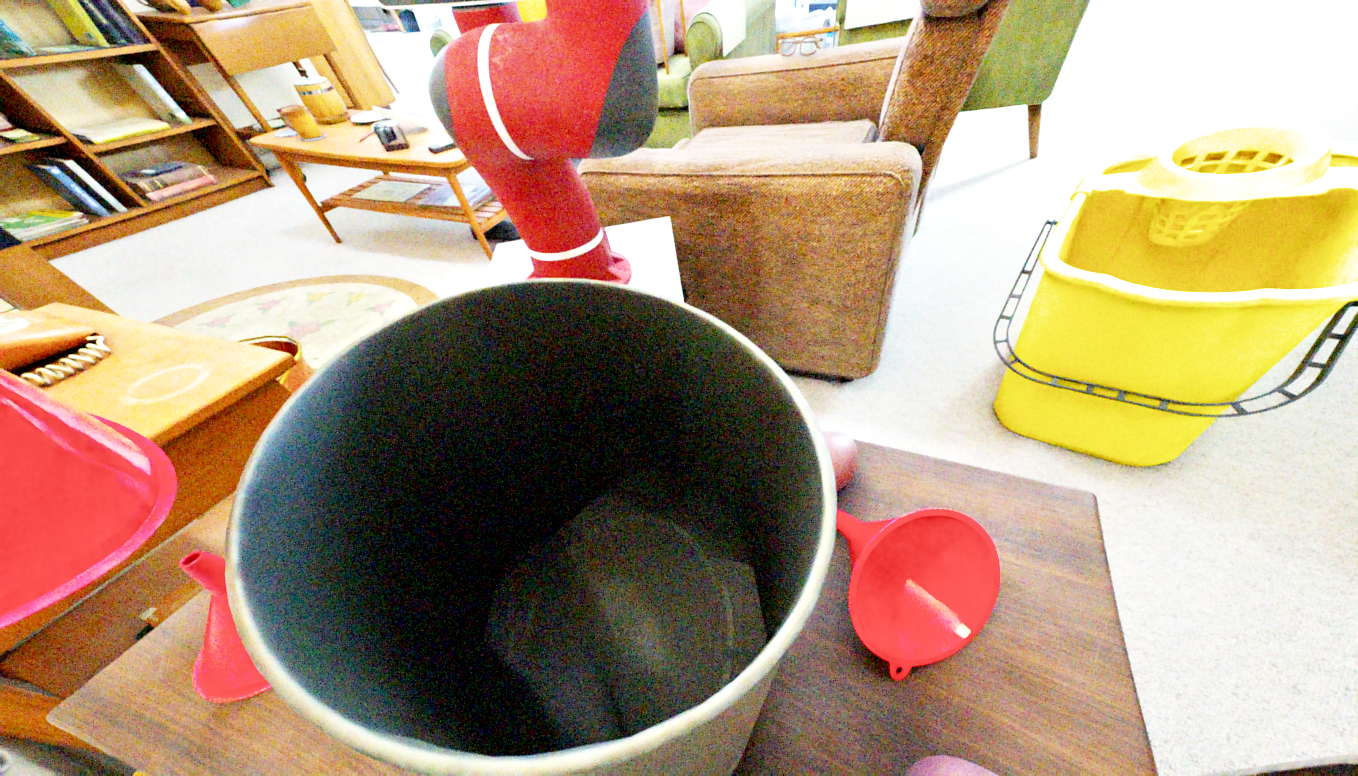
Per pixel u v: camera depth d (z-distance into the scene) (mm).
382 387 294
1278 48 2383
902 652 394
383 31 7382
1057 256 1062
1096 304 936
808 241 1101
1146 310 889
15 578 188
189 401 714
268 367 754
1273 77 2222
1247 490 1067
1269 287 1106
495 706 301
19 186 2791
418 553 304
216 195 3082
